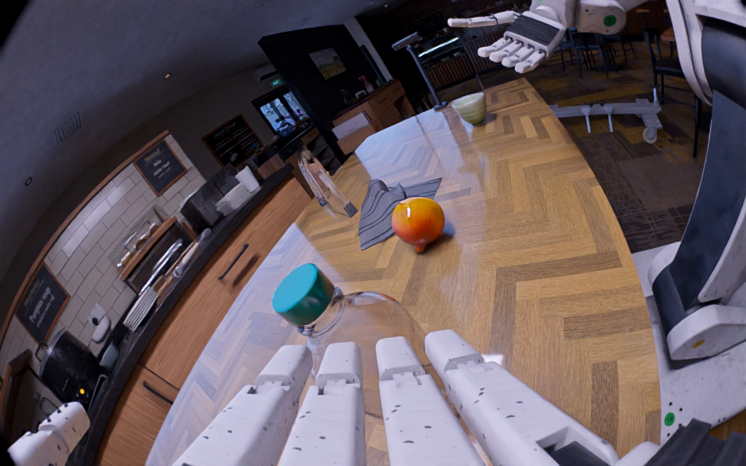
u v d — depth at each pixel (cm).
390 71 633.5
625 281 17.8
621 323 15.7
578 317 19.0
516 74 386.6
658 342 39.7
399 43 86.3
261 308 52.3
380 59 601.2
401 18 642.8
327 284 12.1
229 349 46.8
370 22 593.0
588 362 15.7
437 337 9.2
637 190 95.7
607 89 184.3
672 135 95.2
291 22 359.4
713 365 17.0
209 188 103.5
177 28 156.1
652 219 80.4
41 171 93.8
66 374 34.5
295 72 213.2
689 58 9.4
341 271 46.2
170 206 120.6
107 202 86.3
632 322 15.0
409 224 34.5
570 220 27.0
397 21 654.2
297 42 216.7
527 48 27.9
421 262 36.8
